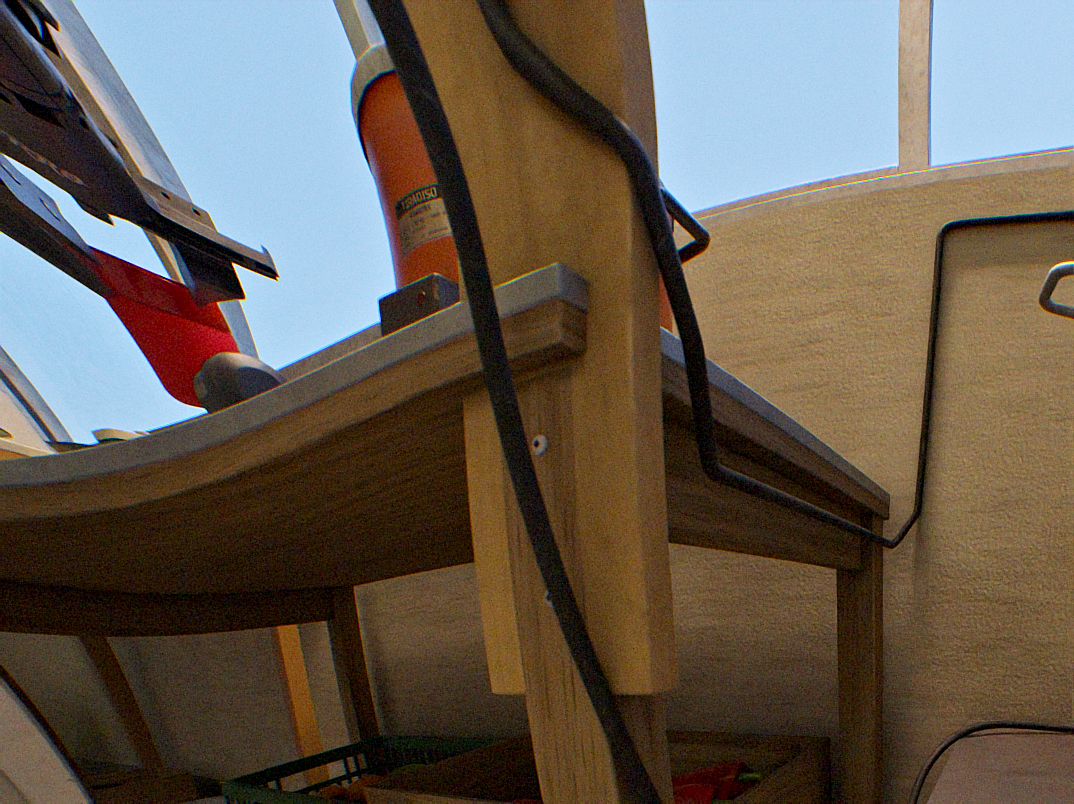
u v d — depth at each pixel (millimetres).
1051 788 426
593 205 161
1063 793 415
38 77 328
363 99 307
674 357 229
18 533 338
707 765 784
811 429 653
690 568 754
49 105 334
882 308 583
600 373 182
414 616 926
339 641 907
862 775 701
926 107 528
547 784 249
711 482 312
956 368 586
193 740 1380
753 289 609
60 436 1205
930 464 631
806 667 754
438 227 318
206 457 236
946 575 668
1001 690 694
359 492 313
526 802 702
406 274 339
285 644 949
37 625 548
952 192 514
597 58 144
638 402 186
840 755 701
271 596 774
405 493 340
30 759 237
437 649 932
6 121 339
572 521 204
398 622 942
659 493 206
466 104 160
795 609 733
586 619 216
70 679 1534
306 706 1012
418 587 902
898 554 675
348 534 442
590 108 143
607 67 145
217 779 1394
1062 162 488
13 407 754
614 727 224
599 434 190
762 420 320
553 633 222
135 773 1299
